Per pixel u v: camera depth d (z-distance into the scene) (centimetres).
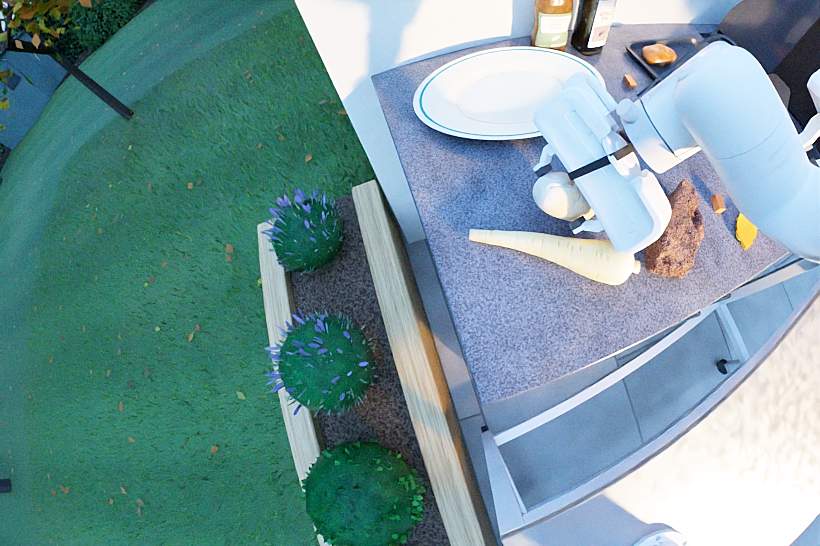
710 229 39.6
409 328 92.9
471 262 44.5
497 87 54.3
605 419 107.2
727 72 11.7
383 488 62.9
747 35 42.6
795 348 30.9
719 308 94.3
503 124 49.6
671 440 33.3
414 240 143.9
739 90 11.7
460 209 47.5
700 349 107.3
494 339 40.5
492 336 40.6
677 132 21.4
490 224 45.9
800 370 29.4
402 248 130.4
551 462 105.4
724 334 106.5
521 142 50.0
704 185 42.1
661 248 35.3
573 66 52.0
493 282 43.0
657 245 36.1
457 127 50.0
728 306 109.9
